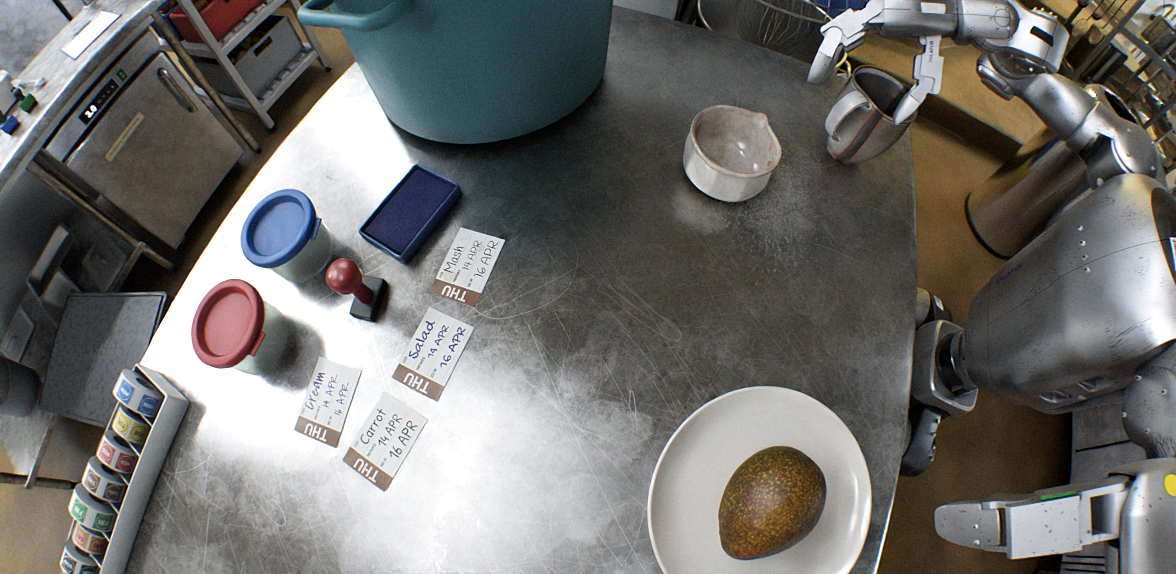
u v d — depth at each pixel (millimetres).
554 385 367
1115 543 89
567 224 436
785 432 343
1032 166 1170
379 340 379
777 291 409
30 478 730
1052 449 1106
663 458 324
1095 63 1678
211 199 1517
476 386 364
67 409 709
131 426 285
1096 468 817
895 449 340
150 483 289
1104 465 789
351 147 479
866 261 426
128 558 254
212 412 336
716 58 560
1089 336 248
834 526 306
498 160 470
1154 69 2197
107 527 241
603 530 315
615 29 582
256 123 1707
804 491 255
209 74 1476
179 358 357
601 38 437
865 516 300
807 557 296
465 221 435
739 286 411
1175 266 178
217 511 295
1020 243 1351
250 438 330
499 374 370
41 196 1050
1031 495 129
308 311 388
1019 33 248
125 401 278
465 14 310
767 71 554
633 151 479
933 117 1783
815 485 259
